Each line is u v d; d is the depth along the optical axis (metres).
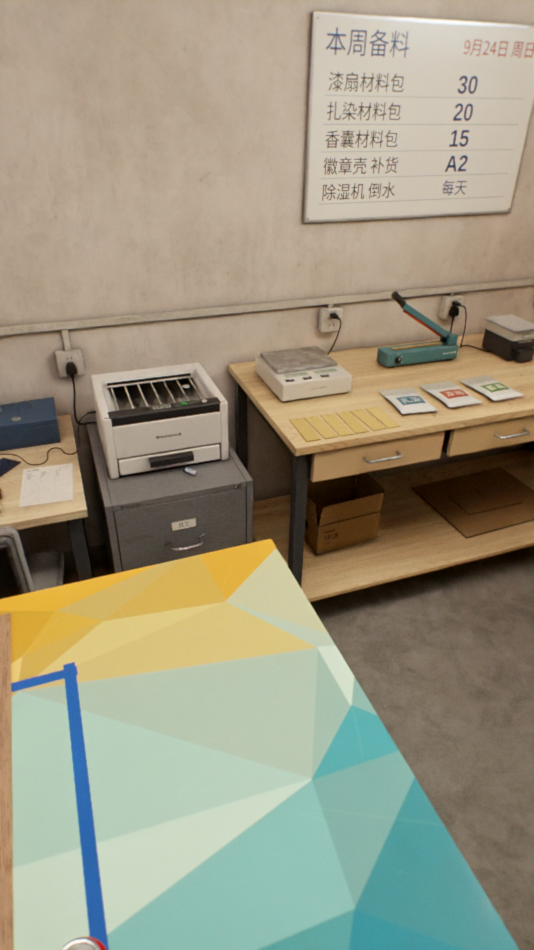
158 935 0.750
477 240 2.390
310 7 1.790
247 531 1.961
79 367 2.072
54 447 1.958
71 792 0.904
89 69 1.685
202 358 2.248
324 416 1.910
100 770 0.934
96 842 0.843
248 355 2.306
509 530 2.490
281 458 2.613
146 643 1.154
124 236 1.939
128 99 1.753
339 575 2.241
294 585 1.298
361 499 2.263
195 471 1.876
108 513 1.744
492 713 1.967
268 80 1.851
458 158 2.173
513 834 1.641
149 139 1.823
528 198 2.372
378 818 0.876
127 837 0.850
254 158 1.952
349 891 0.794
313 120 1.940
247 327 2.245
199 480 1.857
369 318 2.405
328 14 1.803
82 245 1.910
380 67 1.927
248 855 0.831
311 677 1.090
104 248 1.937
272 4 1.754
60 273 1.930
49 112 1.704
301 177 2.033
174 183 1.909
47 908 0.774
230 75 1.809
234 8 1.727
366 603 2.395
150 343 2.150
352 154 2.038
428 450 1.936
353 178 2.081
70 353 2.038
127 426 1.779
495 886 1.531
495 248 2.438
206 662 1.117
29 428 1.933
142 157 1.841
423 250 2.331
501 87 2.094
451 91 2.043
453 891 0.795
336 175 2.055
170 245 2.001
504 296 2.576
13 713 1.020
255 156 1.950
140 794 0.903
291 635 1.176
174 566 1.347
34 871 0.811
